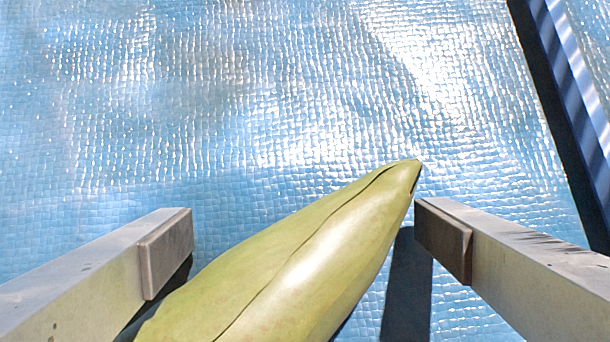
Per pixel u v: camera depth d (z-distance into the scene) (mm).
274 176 119
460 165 121
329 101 128
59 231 113
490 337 104
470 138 124
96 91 128
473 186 118
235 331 74
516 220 115
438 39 136
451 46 135
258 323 76
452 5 141
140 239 75
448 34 137
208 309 77
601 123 113
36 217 114
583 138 115
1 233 113
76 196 116
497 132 124
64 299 50
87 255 66
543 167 121
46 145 122
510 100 128
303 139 123
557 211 116
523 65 133
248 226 114
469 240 75
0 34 135
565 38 123
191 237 104
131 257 71
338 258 84
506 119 126
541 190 118
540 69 133
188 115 126
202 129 124
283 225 91
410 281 109
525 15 140
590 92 117
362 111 127
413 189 99
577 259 56
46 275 57
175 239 90
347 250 86
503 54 134
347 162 121
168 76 131
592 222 115
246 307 77
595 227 115
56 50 133
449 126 125
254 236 91
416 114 126
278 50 134
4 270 109
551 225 115
